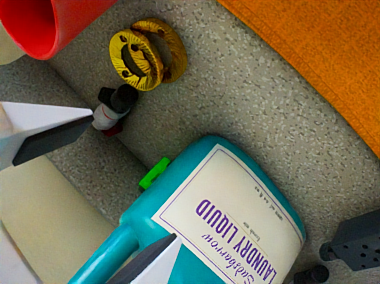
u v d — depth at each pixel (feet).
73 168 1.306
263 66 0.766
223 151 0.966
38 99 1.342
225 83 0.876
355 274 1.046
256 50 0.748
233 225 0.876
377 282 0.993
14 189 1.220
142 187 1.209
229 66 0.830
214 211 0.865
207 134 1.061
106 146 1.405
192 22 0.805
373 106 0.593
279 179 0.987
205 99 0.963
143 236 0.817
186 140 1.152
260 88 0.815
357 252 0.815
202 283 0.779
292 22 0.591
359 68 0.563
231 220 0.878
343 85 0.611
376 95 0.574
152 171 1.251
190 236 0.811
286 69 0.731
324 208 0.941
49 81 1.395
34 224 1.206
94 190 1.311
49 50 0.710
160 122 1.178
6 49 0.929
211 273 0.800
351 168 0.785
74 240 1.256
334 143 0.774
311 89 0.722
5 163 0.279
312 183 0.909
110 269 0.789
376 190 0.770
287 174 0.952
